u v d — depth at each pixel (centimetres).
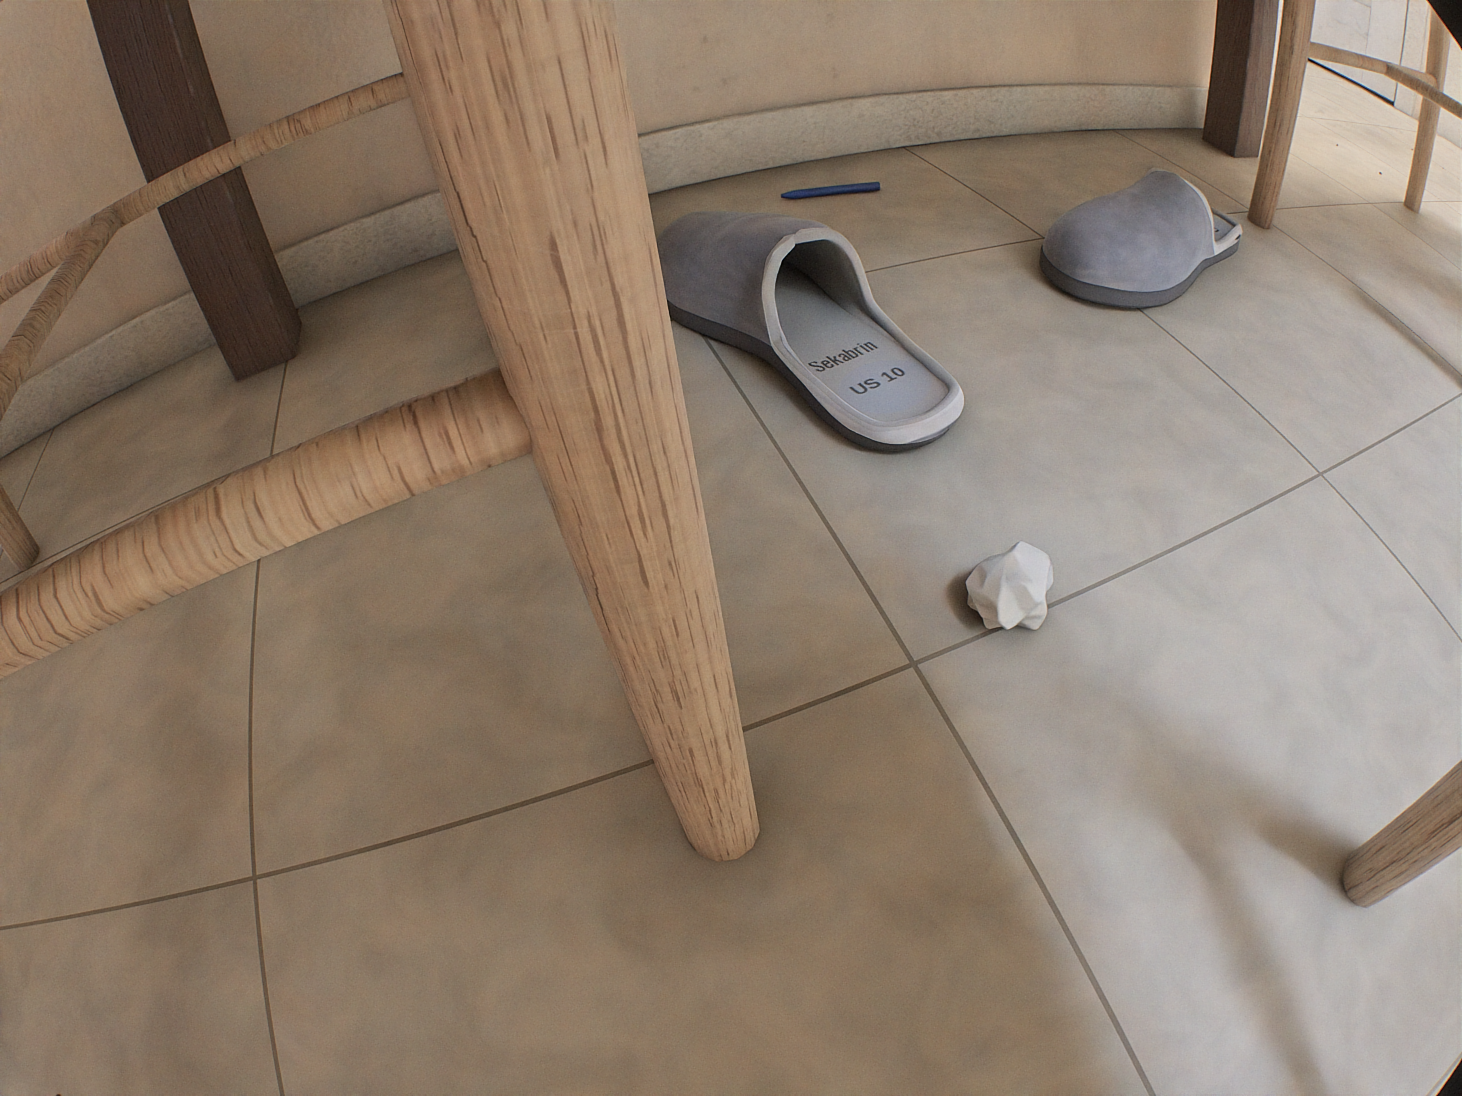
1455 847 16.8
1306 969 21.2
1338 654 30.1
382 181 60.2
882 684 33.0
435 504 43.5
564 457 14.1
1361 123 94.8
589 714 33.6
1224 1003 21.4
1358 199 67.3
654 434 14.1
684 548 16.4
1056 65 70.8
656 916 27.4
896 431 40.5
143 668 37.6
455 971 26.3
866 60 66.0
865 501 40.1
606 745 32.5
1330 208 64.5
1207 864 25.3
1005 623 32.4
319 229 60.9
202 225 46.9
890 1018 23.8
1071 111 74.4
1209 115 73.4
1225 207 62.8
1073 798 28.3
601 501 14.7
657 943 26.7
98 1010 24.0
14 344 22.9
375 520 43.3
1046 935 24.9
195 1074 22.6
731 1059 23.5
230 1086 22.4
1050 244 51.3
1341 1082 17.4
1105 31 68.5
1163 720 29.8
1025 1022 22.8
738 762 24.0
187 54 38.5
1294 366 45.0
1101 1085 20.6
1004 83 71.2
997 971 24.3
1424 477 36.7
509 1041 24.4
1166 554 35.6
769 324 45.0
